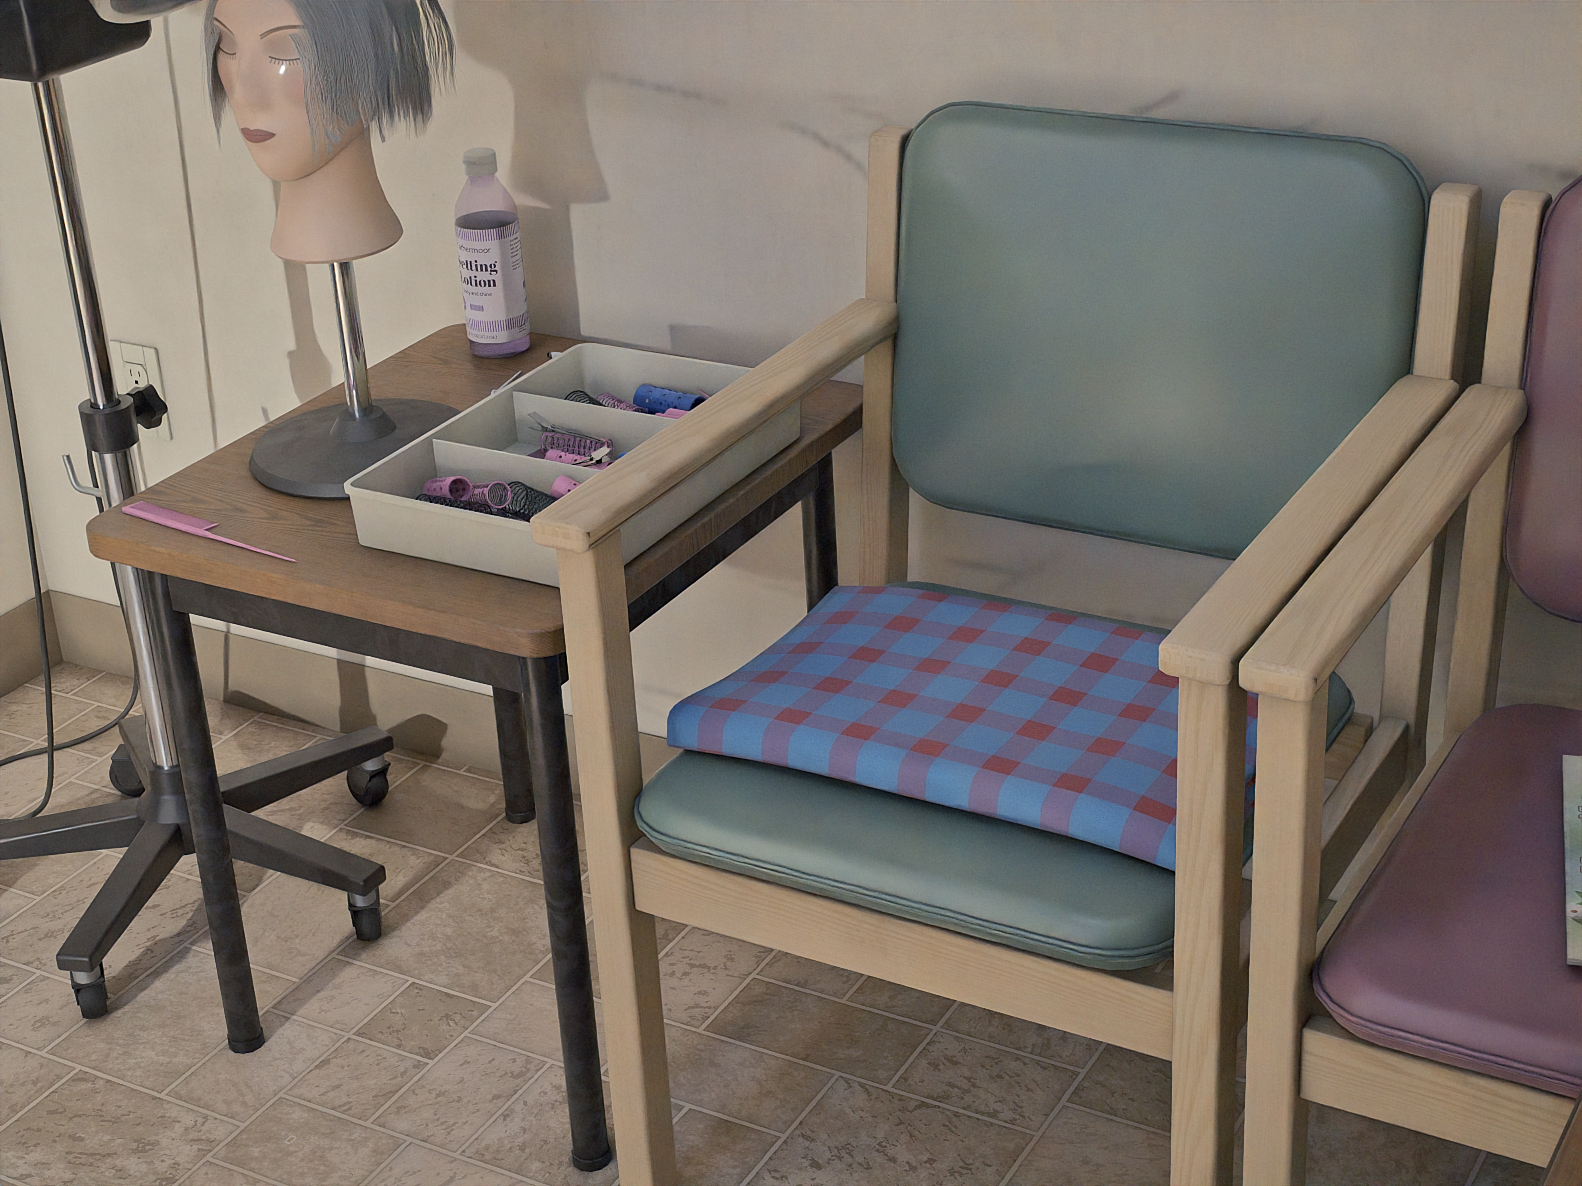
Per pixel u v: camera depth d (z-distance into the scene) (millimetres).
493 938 2582
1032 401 2183
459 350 2528
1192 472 2130
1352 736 2130
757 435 2205
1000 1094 2310
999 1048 2372
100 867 2746
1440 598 2204
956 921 1830
